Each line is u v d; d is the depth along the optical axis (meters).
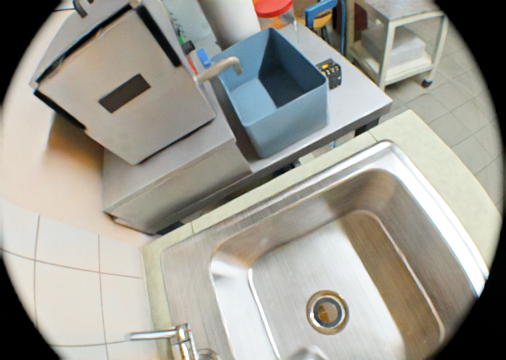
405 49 1.171
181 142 0.385
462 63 1.347
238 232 0.407
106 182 0.408
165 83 0.293
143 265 0.441
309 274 0.493
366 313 0.423
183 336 0.297
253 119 0.512
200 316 0.362
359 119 0.433
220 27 0.464
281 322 0.468
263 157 0.451
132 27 0.226
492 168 1.025
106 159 0.440
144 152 0.372
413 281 0.418
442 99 1.298
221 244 0.413
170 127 0.353
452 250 0.285
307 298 0.473
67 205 0.347
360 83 0.463
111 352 0.281
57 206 0.327
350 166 0.391
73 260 0.303
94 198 0.415
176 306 0.383
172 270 0.416
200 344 0.342
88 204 0.393
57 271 0.271
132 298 0.374
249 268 0.538
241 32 0.475
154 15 0.242
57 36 0.288
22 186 0.279
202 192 0.445
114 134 0.323
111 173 0.414
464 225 0.292
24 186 0.283
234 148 0.374
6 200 0.245
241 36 0.482
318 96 0.366
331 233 0.515
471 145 1.122
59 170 0.361
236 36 0.480
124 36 0.229
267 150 0.435
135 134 0.338
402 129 0.389
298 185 0.406
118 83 0.268
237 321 0.384
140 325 0.359
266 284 0.513
